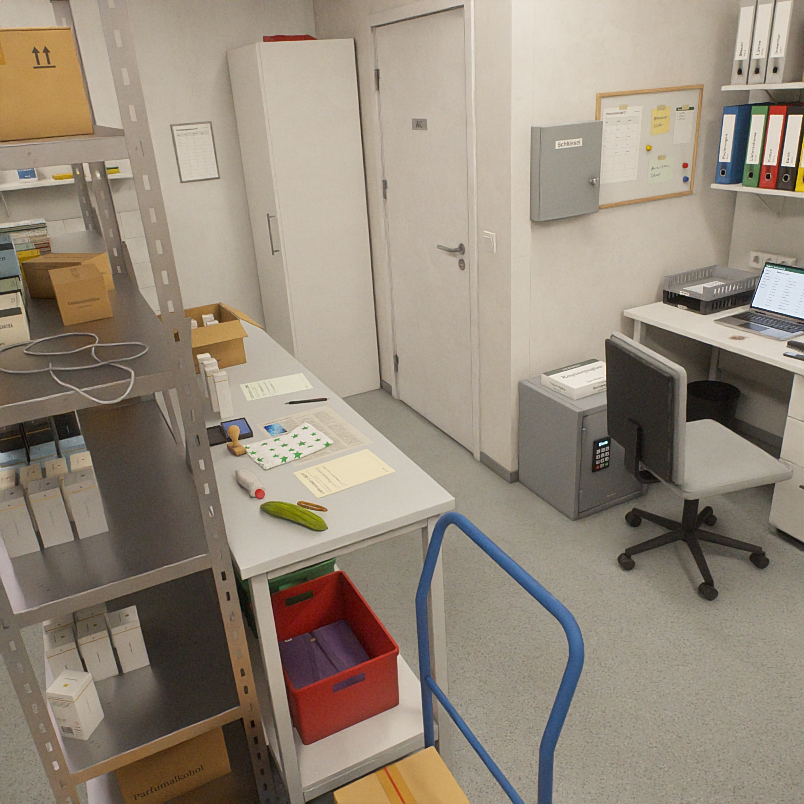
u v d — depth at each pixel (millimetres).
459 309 3453
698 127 3154
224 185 4290
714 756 1988
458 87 3021
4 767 2107
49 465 1508
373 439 1913
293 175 3863
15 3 3554
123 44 1033
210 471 1322
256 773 1627
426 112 3302
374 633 2023
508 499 3266
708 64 3080
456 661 2376
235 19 4014
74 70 1150
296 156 3835
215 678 1621
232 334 2389
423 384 4016
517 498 3269
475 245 3168
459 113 3060
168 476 1673
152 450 1803
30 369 1278
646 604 2568
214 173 4236
